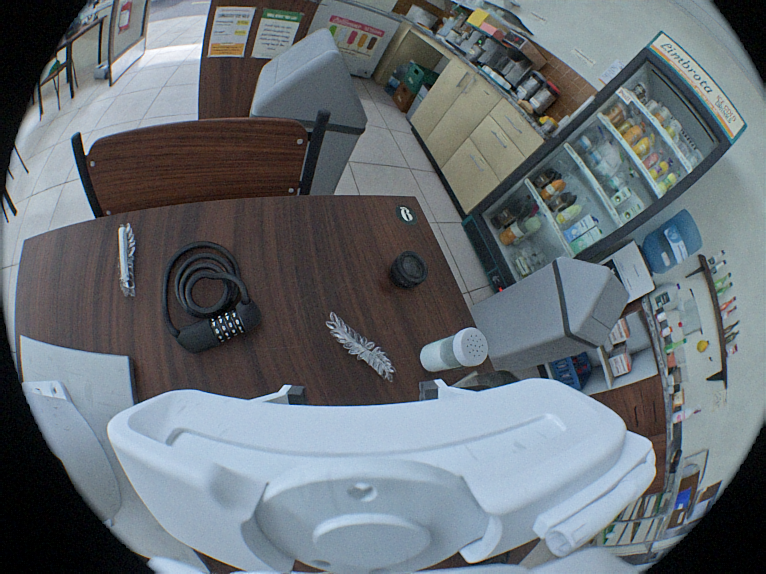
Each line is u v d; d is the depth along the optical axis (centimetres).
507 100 127.3
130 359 12.8
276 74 54.9
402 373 28.9
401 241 39.8
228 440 5.4
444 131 179.9
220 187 32.8
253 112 53.9
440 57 237.7
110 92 68.5
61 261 9.0
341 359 26.4
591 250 100.9
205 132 24.5
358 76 244.3
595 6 82.9
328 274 30.9
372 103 218.9
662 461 47.5
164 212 22.2
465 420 7.9
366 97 220.8
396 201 44.1
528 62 139.4
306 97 56.1
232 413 7.3
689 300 79.4
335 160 82.3
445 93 172.2
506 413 7.9
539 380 10.4
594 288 74.6
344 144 77.1
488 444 6.4
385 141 191.2
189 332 17.0
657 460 51.5
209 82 87.2
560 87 142.5
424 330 33.7
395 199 44.2
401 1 194.5
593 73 115.6
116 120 71.6
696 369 66.7
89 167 13.1
